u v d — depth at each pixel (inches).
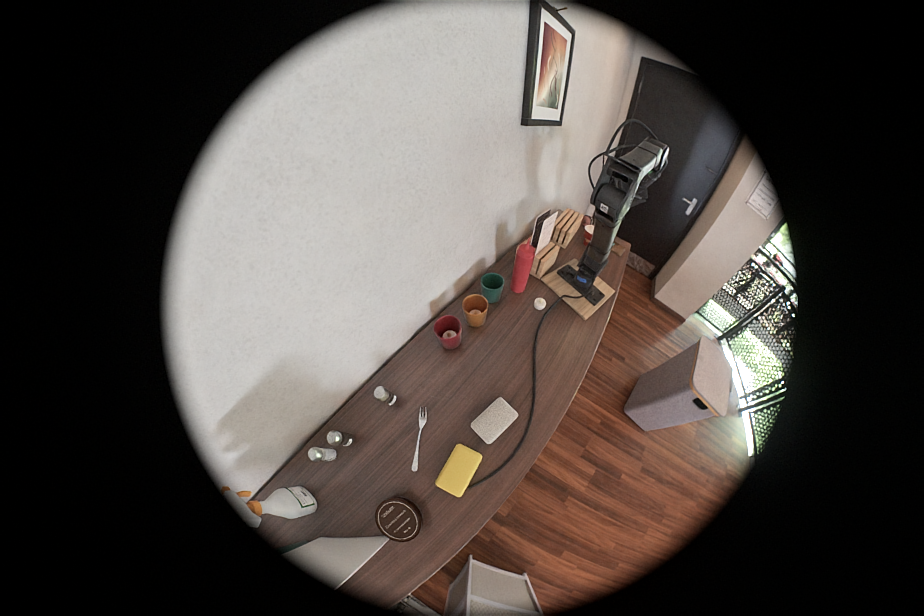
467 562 24.51
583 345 22.06
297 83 3.74
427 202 14.54
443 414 17.78
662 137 40.56
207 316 5.11
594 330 23.23
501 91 12.22
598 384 52.27
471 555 26.65
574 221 33.46
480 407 18.26
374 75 5.89
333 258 10.77
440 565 9.08
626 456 39.06
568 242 32.74
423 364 20.77
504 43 8.62
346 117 6.56
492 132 14.86
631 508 29.96
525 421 17.39
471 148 14.40
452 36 6.39
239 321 6.89
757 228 25.79
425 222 15.60
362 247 12.17
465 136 13.13
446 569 24.09
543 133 20.85
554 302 25.76
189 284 3.90
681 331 61.78
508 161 19.22
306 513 9.27
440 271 21.00
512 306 25.33
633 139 48.14
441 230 17.68
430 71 7.61
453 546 10.35
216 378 6.05
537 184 27.81
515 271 23.97
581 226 37.47
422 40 5.73
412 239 15.52
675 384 31.29
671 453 36.71
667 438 39.71
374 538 9.77
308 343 11.78
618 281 28.39
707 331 61.06
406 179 11.87
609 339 61.01
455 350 21.81
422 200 14.05
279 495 8.36
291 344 10.55
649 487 32.37
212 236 4.31
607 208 14.36
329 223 9.40
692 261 49.36
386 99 7.32
